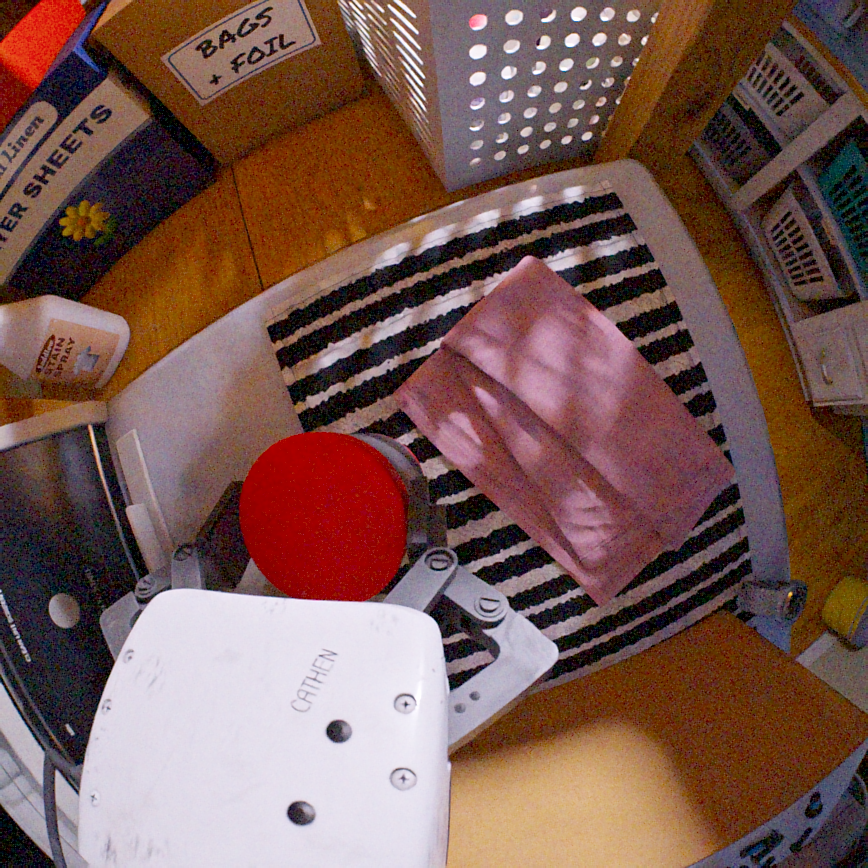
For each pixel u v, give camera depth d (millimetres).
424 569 113
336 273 238
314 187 329
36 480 195
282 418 247
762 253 926
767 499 220
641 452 216
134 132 204
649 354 223
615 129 237
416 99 237
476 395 223
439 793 55
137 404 259
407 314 235
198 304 342
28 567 169
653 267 221
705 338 222
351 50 246
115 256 342
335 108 325
